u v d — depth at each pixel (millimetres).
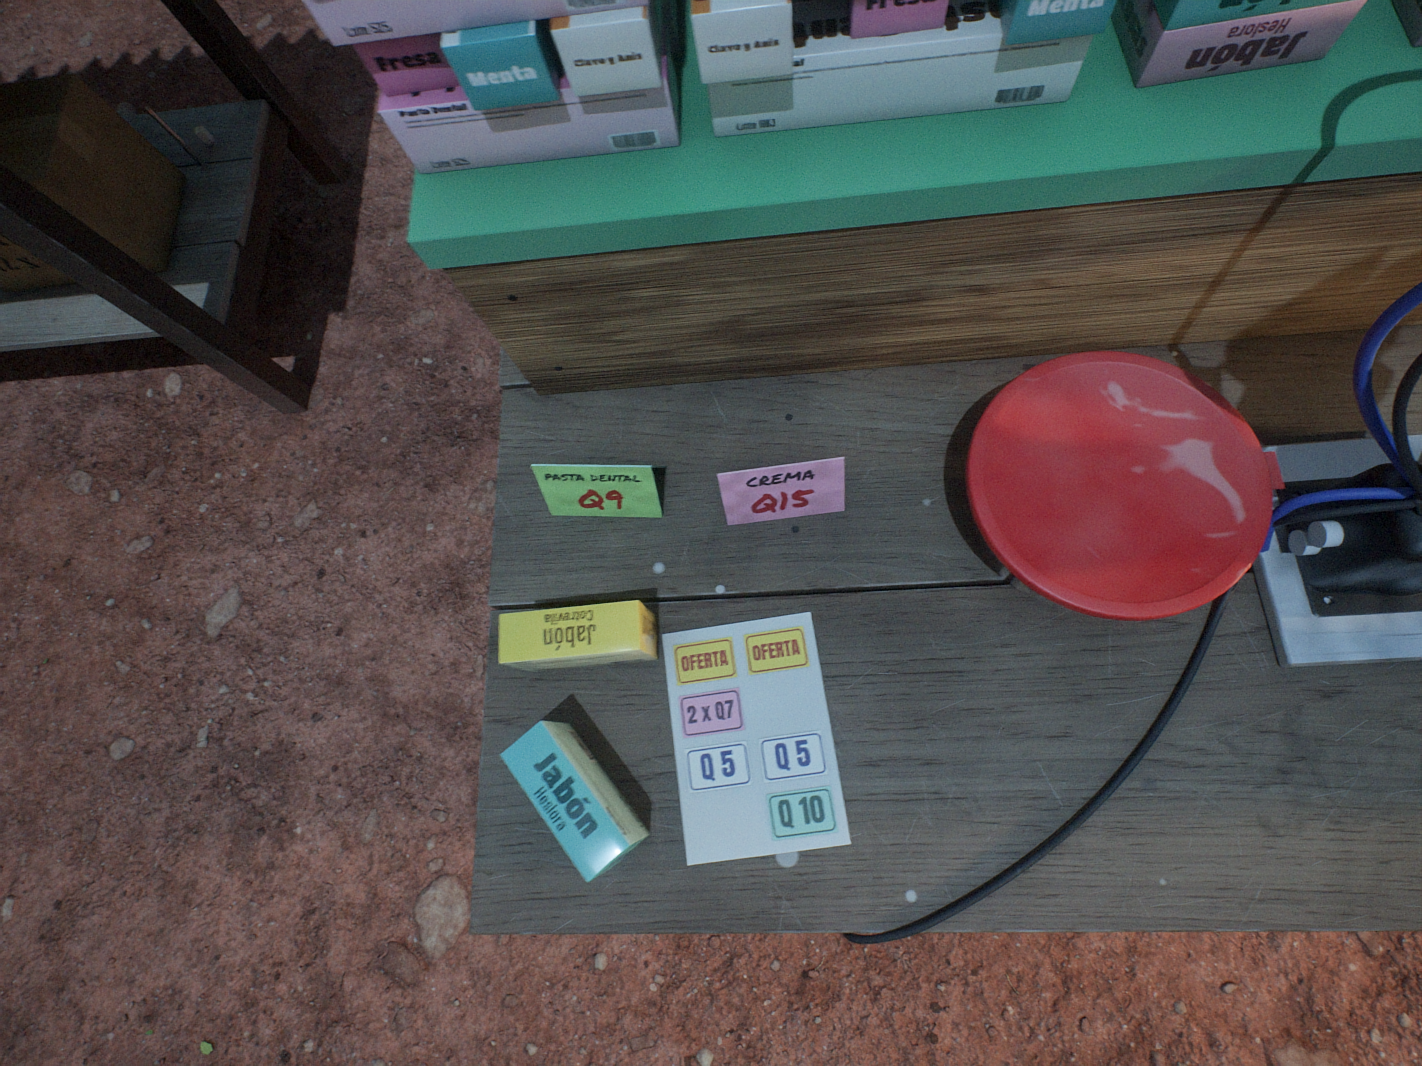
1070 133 375
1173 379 451
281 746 1306
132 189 1289
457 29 334
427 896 1198
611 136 393
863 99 377
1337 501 433
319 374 1536
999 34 344
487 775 502
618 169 401
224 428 1522
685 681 503
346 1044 1154
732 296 463
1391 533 397
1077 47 351
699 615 518
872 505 527
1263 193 388
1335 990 1030
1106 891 441
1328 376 517
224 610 1392
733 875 466
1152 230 414
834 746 482
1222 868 437
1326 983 1034
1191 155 363
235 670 1360
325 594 1385
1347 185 384
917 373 554
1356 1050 1009
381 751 1282
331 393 1516
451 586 1360
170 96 1834
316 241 1642
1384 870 428
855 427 546
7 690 1400
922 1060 1061
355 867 1231
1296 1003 1033
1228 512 424
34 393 1604
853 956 1109
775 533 529
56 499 1518
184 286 1335
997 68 361
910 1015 1078
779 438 551
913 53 352
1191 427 441
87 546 1474
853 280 451
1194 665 467
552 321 484
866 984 1096
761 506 519
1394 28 371
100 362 1608
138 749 1334
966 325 503
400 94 375
